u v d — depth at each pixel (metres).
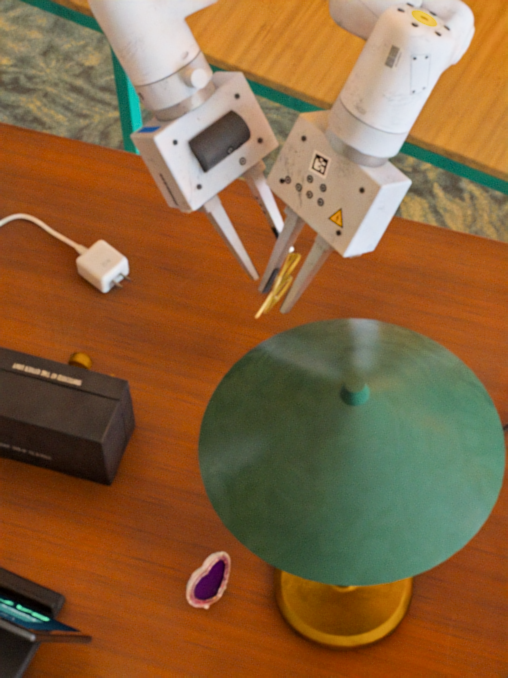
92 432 1.655
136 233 1.900
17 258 1.884
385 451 1.344
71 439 1.662
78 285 1.862
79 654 1.627
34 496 1.721
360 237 1.652
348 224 1.647
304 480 1.349
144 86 1.651
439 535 1.360
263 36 2.012
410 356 1.416
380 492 1.343
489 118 1.938
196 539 1.692
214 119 1.685
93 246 1.857
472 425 1.400
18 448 1.715
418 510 1.352
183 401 1.779
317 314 1.836
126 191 1.932
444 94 1.958
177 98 1.650
